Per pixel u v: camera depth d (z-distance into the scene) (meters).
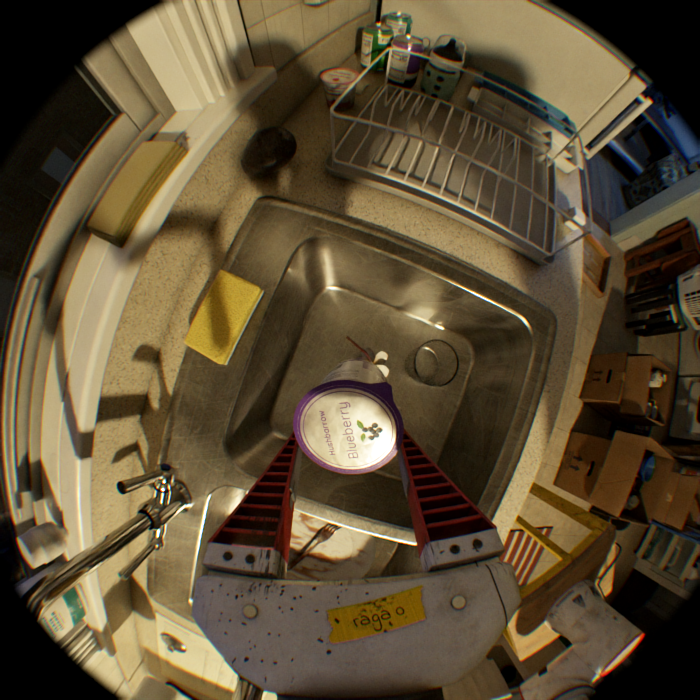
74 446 0.178
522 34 0.215
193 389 0.324
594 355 1.274
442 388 0.517
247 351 0.330
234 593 0.073
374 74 0.367
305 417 0.157
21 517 0.119
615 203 1.411
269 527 0.116
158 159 0.174
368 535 0.478
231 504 0.429
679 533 0.515
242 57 0.168
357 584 0.088
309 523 0.487
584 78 0.236
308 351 0.510
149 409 0.322
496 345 0.443
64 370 0.181
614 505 0.746
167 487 0.264
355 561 0.481
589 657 0.151
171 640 0.284
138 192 0.173
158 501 0.254
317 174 0.348
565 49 0.191
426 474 0.138
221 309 0.309
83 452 0.186
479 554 0.090
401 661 0.051
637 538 1.285
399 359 0.516
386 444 0.158
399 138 0.353
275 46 0.203
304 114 0.354
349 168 0.346
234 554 0.093
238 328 0.311
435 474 0.138
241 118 0.254
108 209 0.170
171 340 0.328
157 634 0.290
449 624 0.061
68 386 0.180
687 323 0.814
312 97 0.357
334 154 0.308
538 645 0.310
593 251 1.349
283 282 0.344
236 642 0.055
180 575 0.306
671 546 0.860
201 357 0.327
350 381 0.146
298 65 0.265
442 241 0.350
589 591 0.286
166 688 0.150
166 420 0.319
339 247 0.367
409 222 0.349
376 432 0.155
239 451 0.355
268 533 0.106
